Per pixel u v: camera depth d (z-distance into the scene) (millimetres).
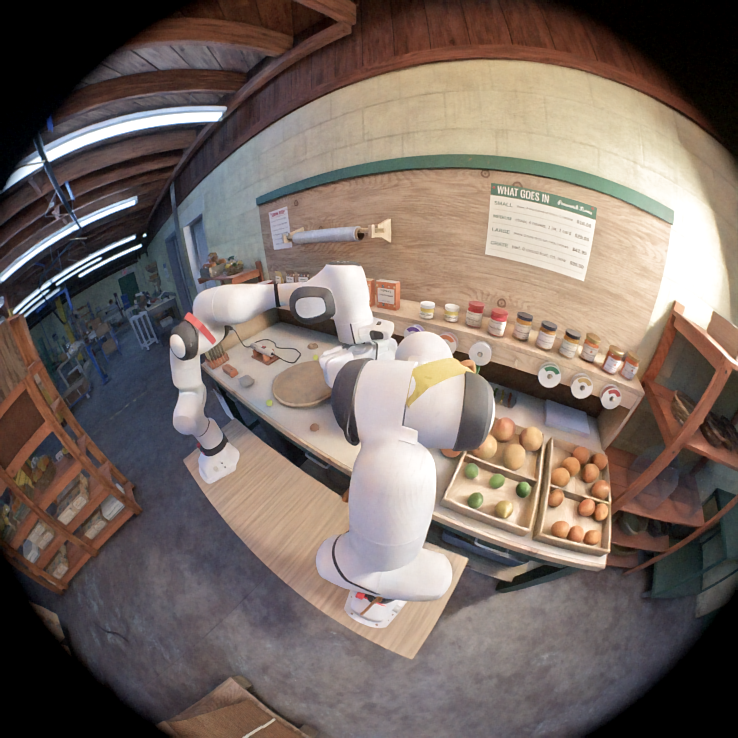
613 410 698
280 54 412
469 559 951
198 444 806
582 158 390
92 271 4245
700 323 324
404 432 260
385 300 1020
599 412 824
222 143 1171
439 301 1052
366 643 716
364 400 278
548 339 698
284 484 831
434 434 262
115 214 1772
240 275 1506
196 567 938
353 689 455
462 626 756
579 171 417
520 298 836
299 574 551
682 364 451
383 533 224
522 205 633
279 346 1490
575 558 405
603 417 776
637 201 328
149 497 1272
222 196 1455
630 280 510
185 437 1891
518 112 405
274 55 406
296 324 1745
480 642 646
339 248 1179
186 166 1578
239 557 1081
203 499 1390
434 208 823
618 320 612
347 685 476
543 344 717
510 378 1045
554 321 794
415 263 1012
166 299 3605
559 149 423
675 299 394
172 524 1147
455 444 264
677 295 381
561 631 529
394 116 636
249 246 1599
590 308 672
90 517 718
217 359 1307
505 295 867
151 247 3792
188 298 3690
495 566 890
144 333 4699
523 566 850
